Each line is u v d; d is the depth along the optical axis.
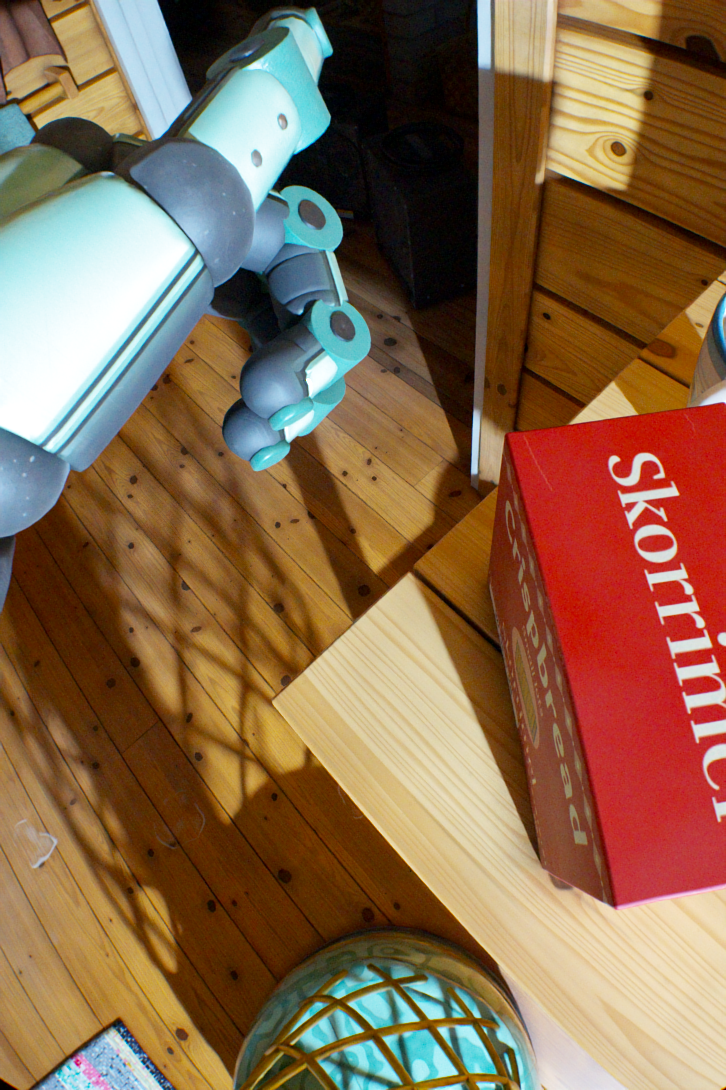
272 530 1.165
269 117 0.072
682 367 0.337
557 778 0.170
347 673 0.279
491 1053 0.514
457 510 1.127
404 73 1.828
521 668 0.213
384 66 2.103
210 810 0.927
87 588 1.163
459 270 1.342
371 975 0.628
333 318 0.093
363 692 0.274
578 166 0.498
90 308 0.057
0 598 0.066
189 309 0.067
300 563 1.121
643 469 0.169
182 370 1.423
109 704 1.038
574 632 0.150
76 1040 0.773
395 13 1.670
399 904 0.826
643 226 0.491
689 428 0.174
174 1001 0.794
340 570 1.101
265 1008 0.659
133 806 0.946
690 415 0.176
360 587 1.079
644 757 0.133
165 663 1.062
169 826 0.923
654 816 0.127
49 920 0.869
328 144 1.460
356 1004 0.628
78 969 0.828
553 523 0.165
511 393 0.816
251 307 0.109
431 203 1.166
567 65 0.433
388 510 1.149
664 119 0.407
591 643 0.148
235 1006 0.783
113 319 0.058
